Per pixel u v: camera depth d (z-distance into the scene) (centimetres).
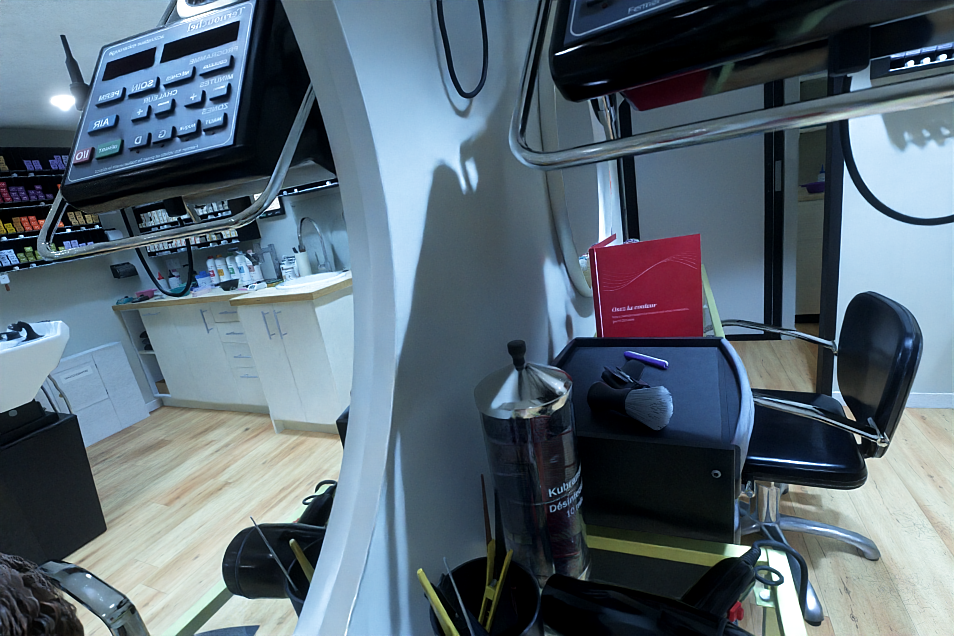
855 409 121.7
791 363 259.8
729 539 53.7
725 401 63.3
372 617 38.4
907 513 144.8
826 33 25.1
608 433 60.2
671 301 94.5
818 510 153.2
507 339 71.0
